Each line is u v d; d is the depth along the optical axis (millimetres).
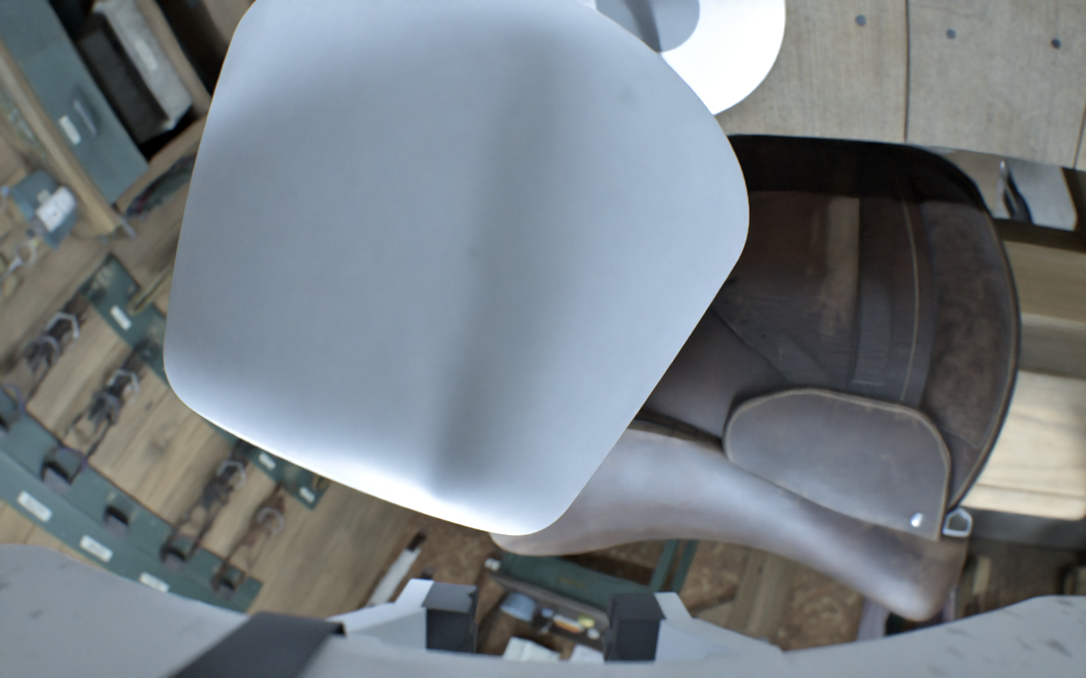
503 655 2339
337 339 103
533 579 2096
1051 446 347
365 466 107
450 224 104
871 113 318
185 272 117
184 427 1820
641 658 93
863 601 1943
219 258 109
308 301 103
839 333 396
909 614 366
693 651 84
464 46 101
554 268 112
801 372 400
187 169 1411
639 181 116
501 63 102
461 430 111
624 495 515
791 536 439
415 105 101
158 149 1487
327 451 106
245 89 113
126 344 1586
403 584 2761
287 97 106
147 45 1128
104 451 1528
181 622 57
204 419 1877
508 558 2193
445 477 112
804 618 2005
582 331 119
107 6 986
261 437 108
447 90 101
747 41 312
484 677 57
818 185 484
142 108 1403
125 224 1167
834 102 328
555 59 104
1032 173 832
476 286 107
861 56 292
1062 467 341
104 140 1046
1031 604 58
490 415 113
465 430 111
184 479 1827
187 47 1553
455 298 106
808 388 395
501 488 120
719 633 85
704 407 447
